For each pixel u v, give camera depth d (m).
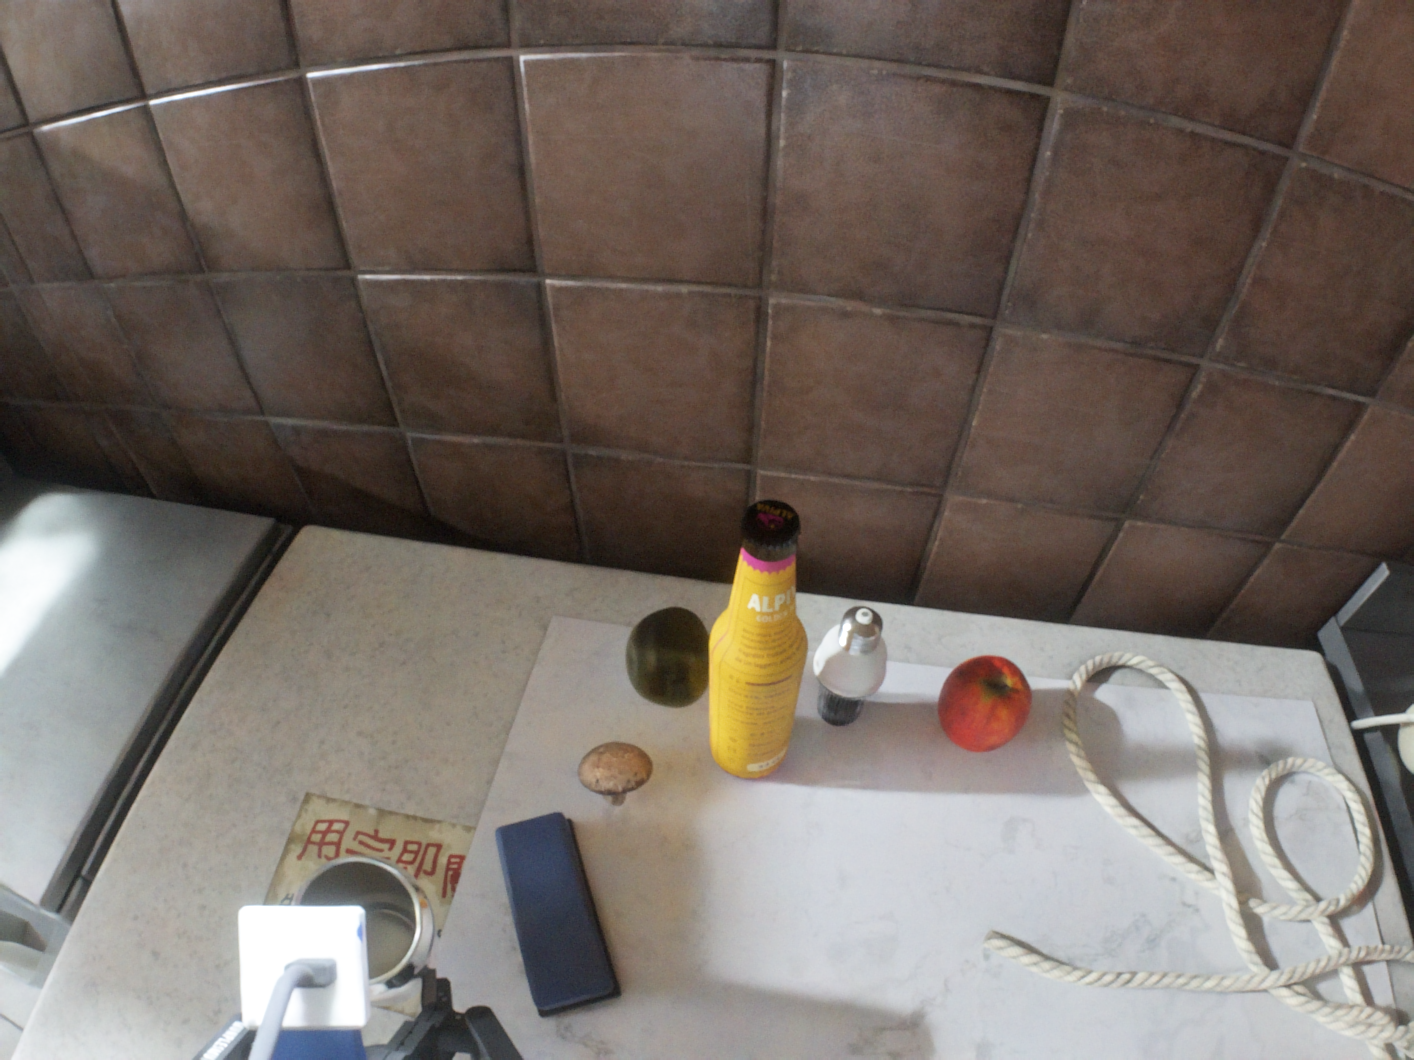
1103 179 0.369
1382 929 0.381
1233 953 0.382
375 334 0.527
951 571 0.629
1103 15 0.303
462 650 0.545
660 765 0.483
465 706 0.511
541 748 0.488
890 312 0.461
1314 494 0.499
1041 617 0.657
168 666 0.521
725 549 0.651
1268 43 0.288
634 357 0.515
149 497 0.736
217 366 0.570
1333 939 0.370
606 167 0.412
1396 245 0.345
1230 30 0.290
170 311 0.528
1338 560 0.543
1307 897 0.393
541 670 0.532
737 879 0.430
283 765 0.465
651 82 0.371
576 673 0.532
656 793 0.469
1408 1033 0.307
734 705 0.407
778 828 0.454
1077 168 0.368
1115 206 0.379
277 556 0.654
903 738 0.502
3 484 0.694
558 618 0.566
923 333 0.467
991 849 0.444
